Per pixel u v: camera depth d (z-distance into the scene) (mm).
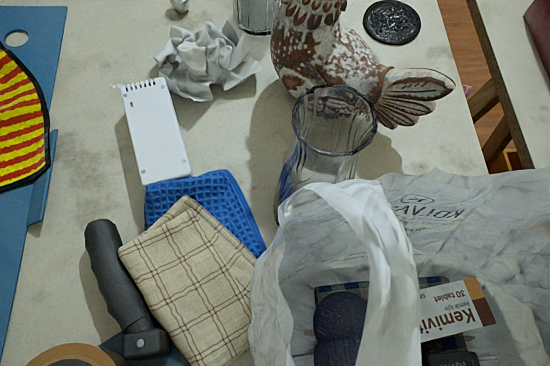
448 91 433
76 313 451
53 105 558
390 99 482
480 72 1561
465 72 1560
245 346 438
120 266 432
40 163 506
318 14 432
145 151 482
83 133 541
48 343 439
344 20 633
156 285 426
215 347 429
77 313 451
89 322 448
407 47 614
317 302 448
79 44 601
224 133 547
